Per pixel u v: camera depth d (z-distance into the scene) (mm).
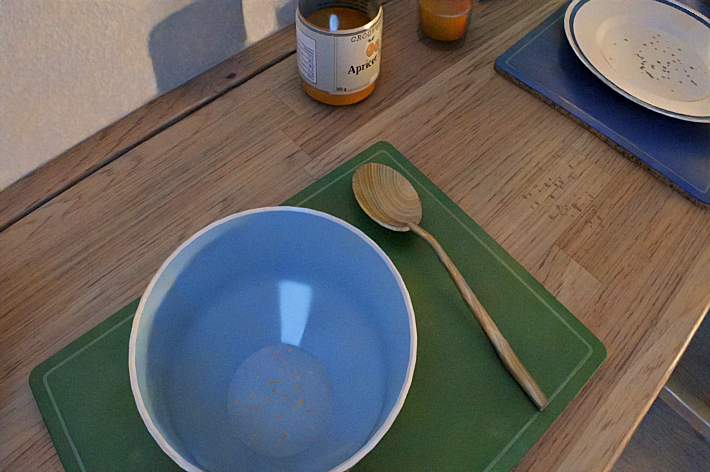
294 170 446
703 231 422
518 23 579
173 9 469
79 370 336
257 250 338
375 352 320
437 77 520
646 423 1346
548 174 452
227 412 318
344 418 311
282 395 324
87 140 463
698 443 1313
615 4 575
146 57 472
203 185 435
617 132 475
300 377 332
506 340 356
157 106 489
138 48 463
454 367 345
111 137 465
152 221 414
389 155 449
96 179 437
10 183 434
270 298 345
